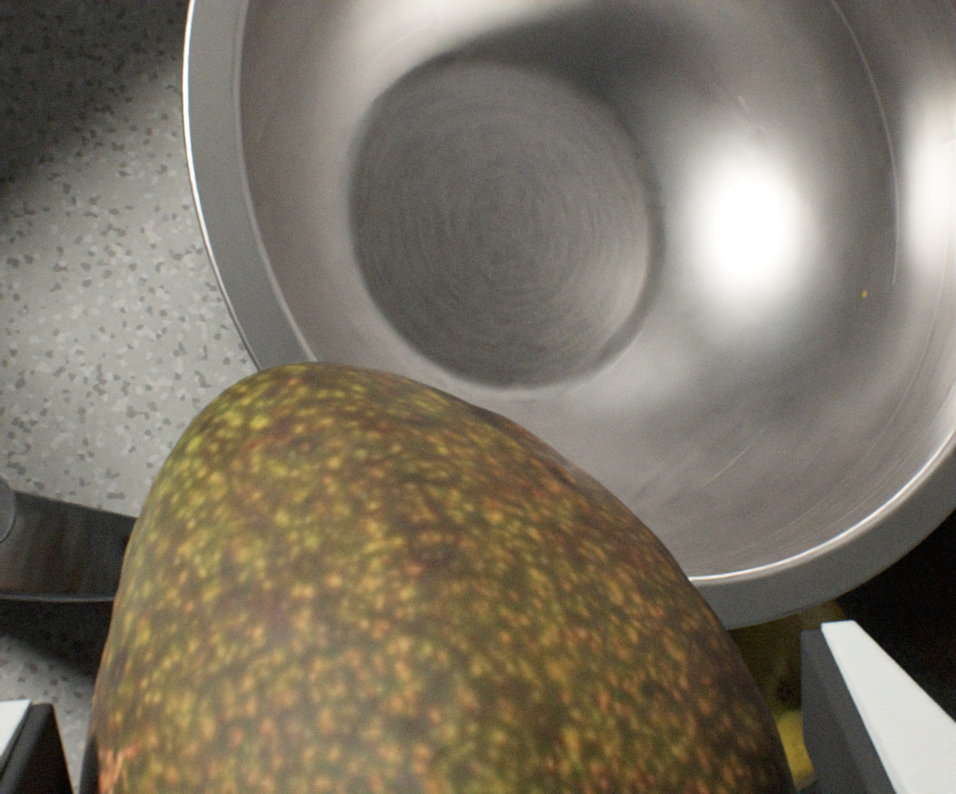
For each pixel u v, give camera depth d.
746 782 0.129
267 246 0.470
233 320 0.359
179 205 0.485
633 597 0.136
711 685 0.133
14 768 0.125
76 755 0.457
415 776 0.116
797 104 0.528
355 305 0.499
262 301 0.361
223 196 0.360
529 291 0.525
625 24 0.534
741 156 0.540
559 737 0.120
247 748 0.120
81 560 0.360
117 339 0.473
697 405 0.523
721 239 0.542
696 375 0.529
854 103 0.515
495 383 0.517
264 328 0.361
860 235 0.517
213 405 0.159
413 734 0.118
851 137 0.519
